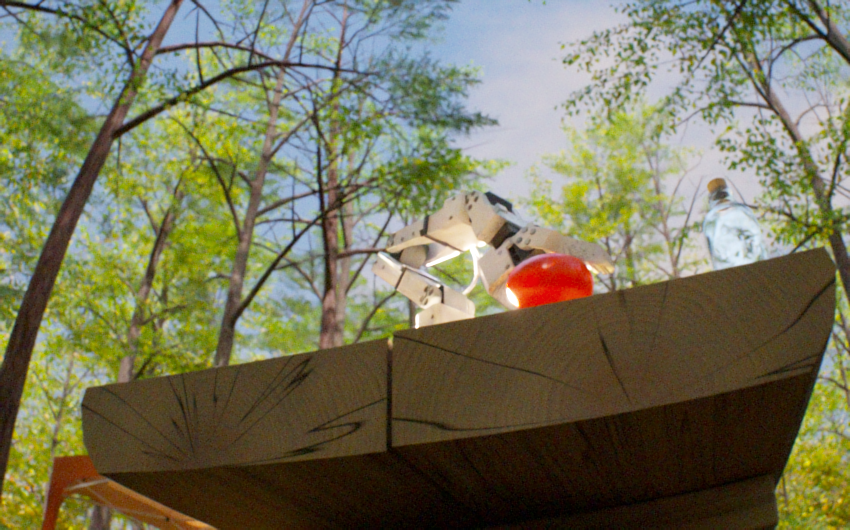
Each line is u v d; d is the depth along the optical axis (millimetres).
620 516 510
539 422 373
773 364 344
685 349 368
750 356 352
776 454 450
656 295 392
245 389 459
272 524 556
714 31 10523
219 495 488
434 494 473
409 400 406
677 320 379
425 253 777
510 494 478
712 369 356
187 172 21690
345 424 418
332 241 16575
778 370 341
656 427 382
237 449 434
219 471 438
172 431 461
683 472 461
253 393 455
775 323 357
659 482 476
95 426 490
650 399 359
